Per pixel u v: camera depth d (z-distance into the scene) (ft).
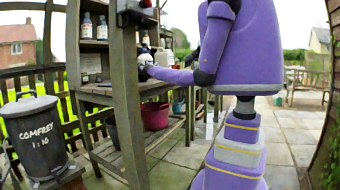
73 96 3.206
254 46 1.510
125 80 1.566
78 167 2.288
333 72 2.059
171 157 4.688
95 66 3.744
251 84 1.620
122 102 1.623
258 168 1.912
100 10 3.398
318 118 5.843
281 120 6.663
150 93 2.971
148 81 3.183
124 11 1.323
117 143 3.266
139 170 1.824
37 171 1.575
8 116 1.253
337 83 1.892
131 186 1.924
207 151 4.902
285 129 5.616
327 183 1.282
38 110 1.637
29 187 1.363
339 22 1.429
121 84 1.580
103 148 3.447
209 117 8.203
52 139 1.907
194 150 5.037
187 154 4.817
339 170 1.035
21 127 1.422
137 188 1.855
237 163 2.095
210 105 10.536
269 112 8.072
